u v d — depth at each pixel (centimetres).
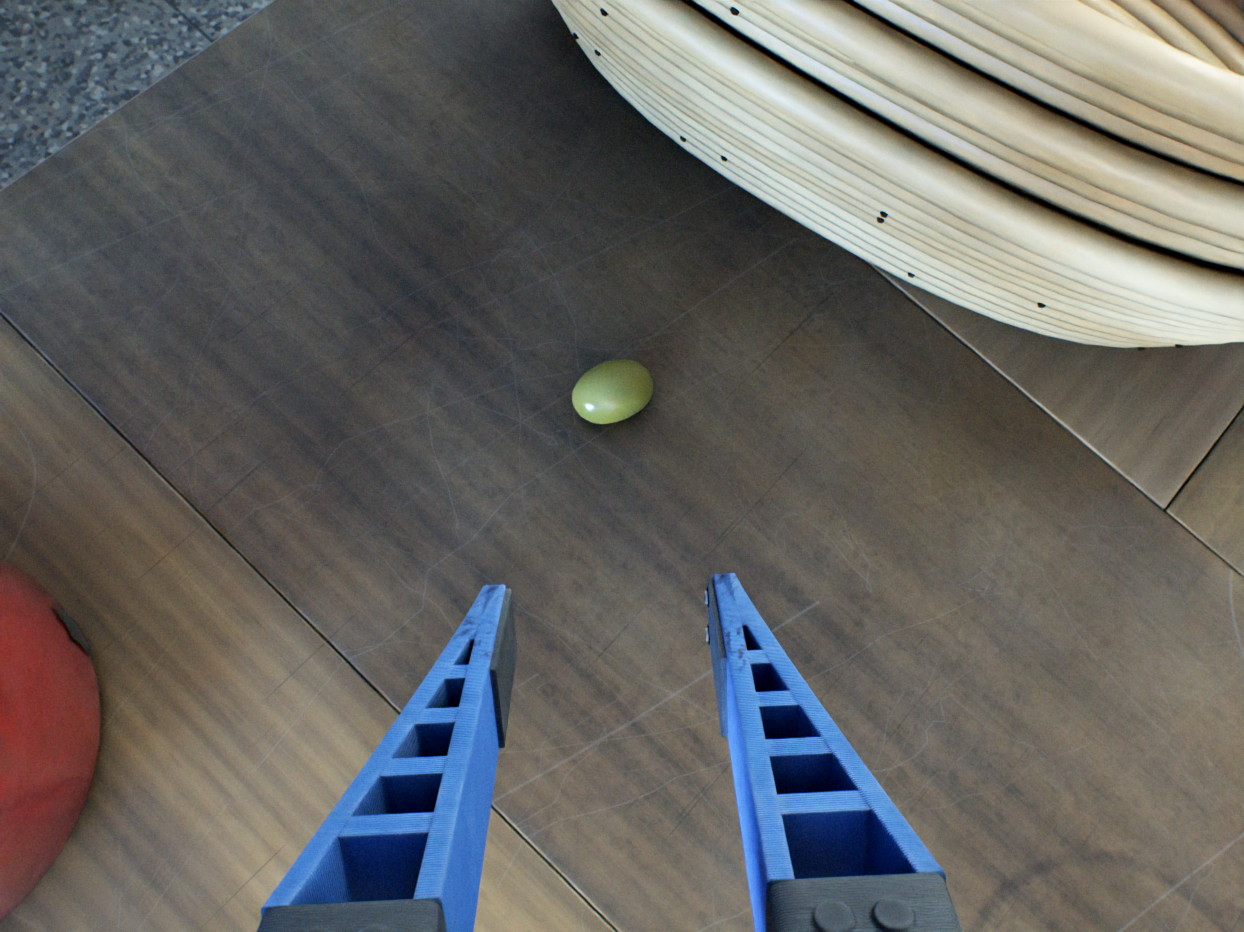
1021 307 29.3
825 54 22.5
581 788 27.2
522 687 27.8
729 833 27.2
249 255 31.0
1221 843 28.4
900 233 28.2
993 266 26.5
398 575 28.4
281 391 29.8
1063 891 27.6
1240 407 32.8
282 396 29.7
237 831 26.0
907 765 28.2
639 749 27.6
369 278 31.2
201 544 28.2
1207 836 28.4
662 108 30.8
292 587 28.1
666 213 32.9
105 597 27.5
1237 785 29.0
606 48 29.3
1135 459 31.9
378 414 29.9
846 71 22.5
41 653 23.4
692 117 29.0
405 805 14.5
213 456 29.0
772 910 11.9
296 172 32.1
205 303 30.4
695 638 28.7
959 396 31.9
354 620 27.9
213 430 29.2
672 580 29.2
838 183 26.6
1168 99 18.6
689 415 30.8
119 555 27.9
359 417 29.8
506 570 28.8
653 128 33.9
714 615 17.9
